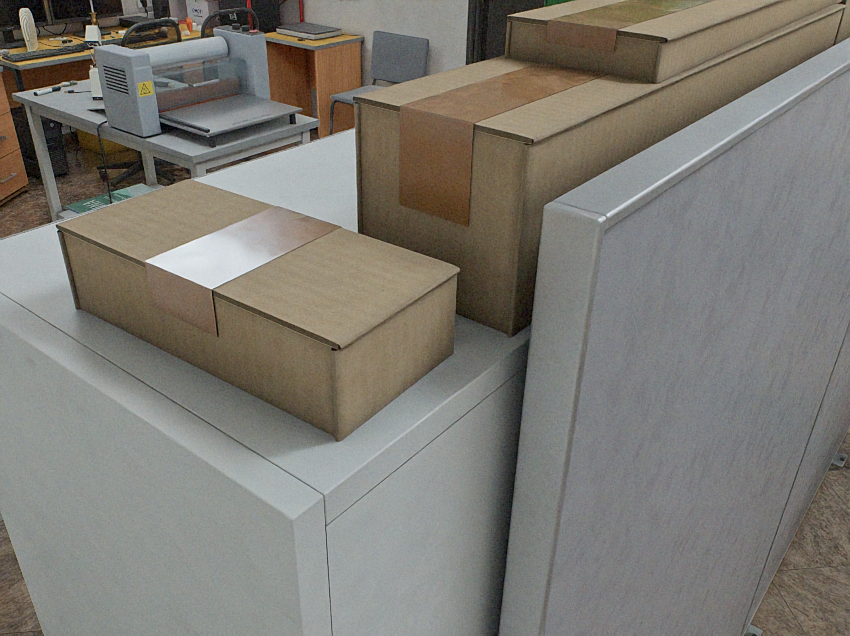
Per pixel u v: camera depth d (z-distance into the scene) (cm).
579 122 39.7
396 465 35.2
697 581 98.7
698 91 52.5
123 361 39.4
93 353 40.0
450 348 40.2
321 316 33.5
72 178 492.4
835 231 92.7
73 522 48.0
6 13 473.6
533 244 40.5
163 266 37.2
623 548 59.9
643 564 68.0
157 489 37.4
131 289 39.7
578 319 37.2
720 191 48.5
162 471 36.2
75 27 526.8
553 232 36.1
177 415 35.7
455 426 38.7
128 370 38.7
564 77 47.2
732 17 53.2
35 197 463.4
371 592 37.4
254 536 32.8
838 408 199.6
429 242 43.4
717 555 105.8
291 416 35.8
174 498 36.6
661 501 65.2
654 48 45.9
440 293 37.5
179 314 37.8
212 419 35.4
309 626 33.9
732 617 156.4
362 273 37.1
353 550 34.7
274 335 34.0
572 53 49.2
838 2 78.9
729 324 63.3
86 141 539.7
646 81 46.9
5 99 442.5
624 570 62.7
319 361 32.9
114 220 42.0
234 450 33.6
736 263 58.2
